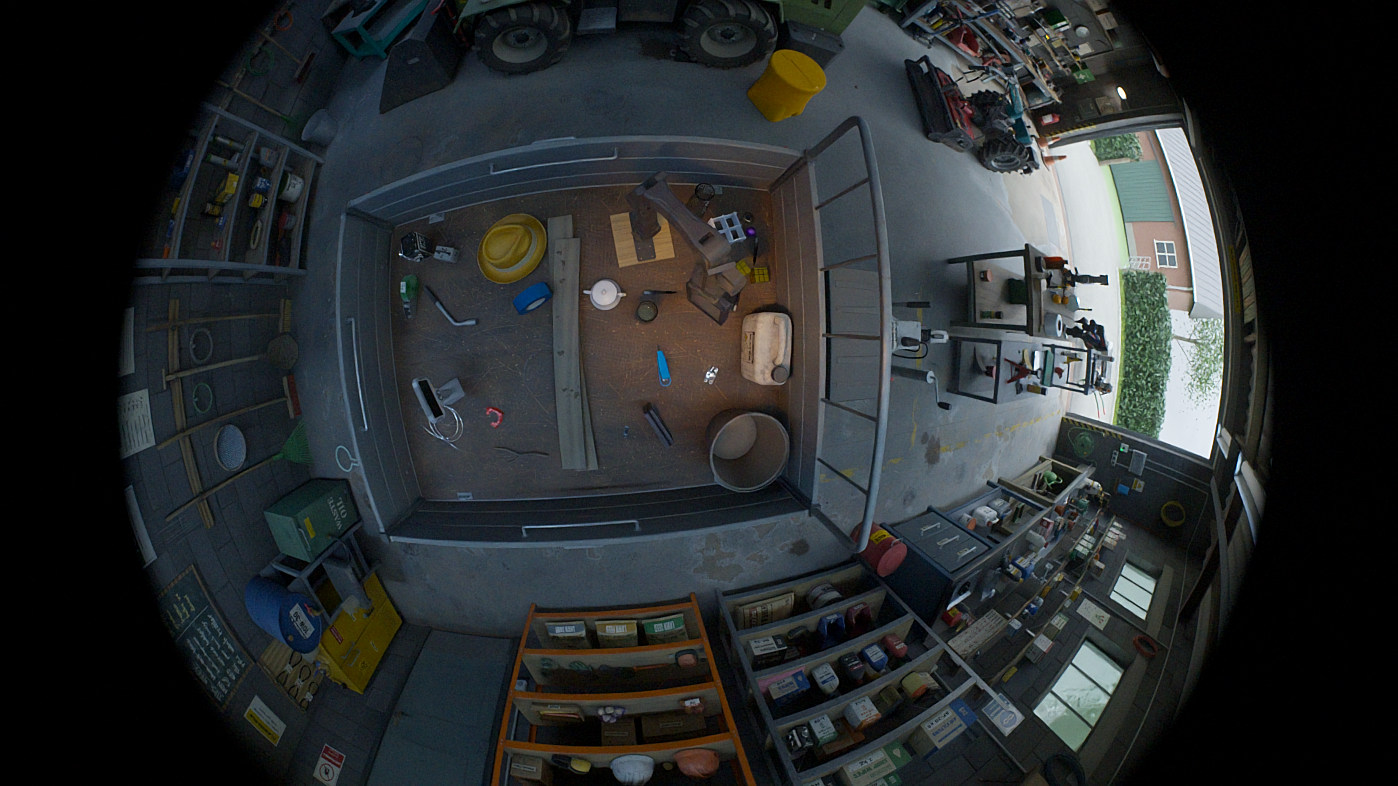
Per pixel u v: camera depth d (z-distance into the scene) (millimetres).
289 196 763
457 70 1103
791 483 1296
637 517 1145
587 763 886
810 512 1121
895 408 2174
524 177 891
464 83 1157
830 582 2220
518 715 1291
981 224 2068
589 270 1136
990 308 1944
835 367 1180
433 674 1380
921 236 1962
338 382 1384
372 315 870
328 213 1103
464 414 1139
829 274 1107
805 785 769
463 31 868
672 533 1048
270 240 794
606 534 1035
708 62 1387
